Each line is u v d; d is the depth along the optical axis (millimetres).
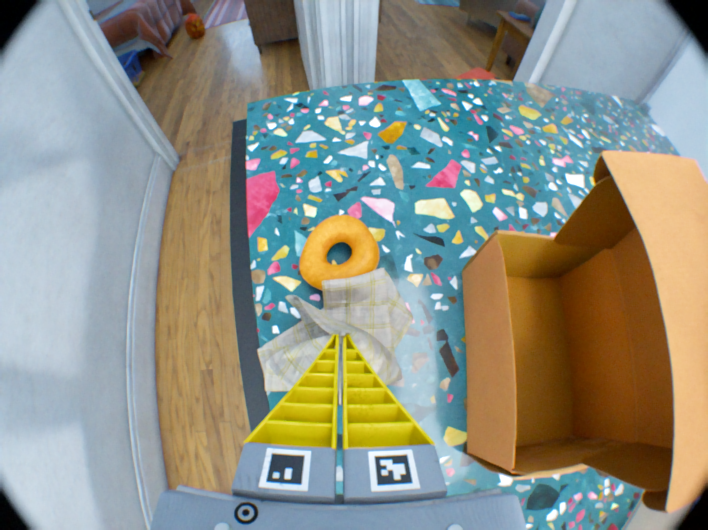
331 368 163
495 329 259
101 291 797
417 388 316
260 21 1617
